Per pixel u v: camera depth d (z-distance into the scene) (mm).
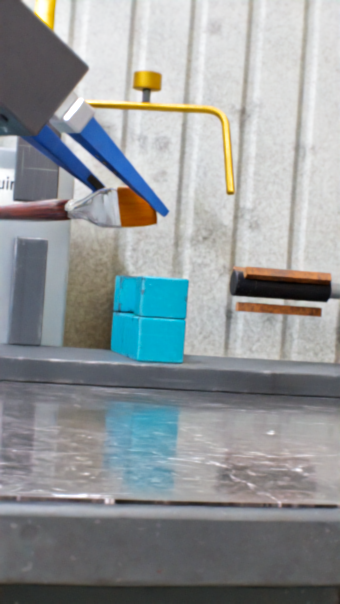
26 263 991
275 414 746
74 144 1118
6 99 583
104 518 401
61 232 1031
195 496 426
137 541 404
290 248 1175
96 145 616
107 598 433
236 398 840
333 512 425
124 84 1128
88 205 692
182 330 912
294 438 625
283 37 1168
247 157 1162
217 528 411
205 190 1151
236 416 716
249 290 977
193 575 410
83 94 1119
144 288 903
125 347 951
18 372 861
